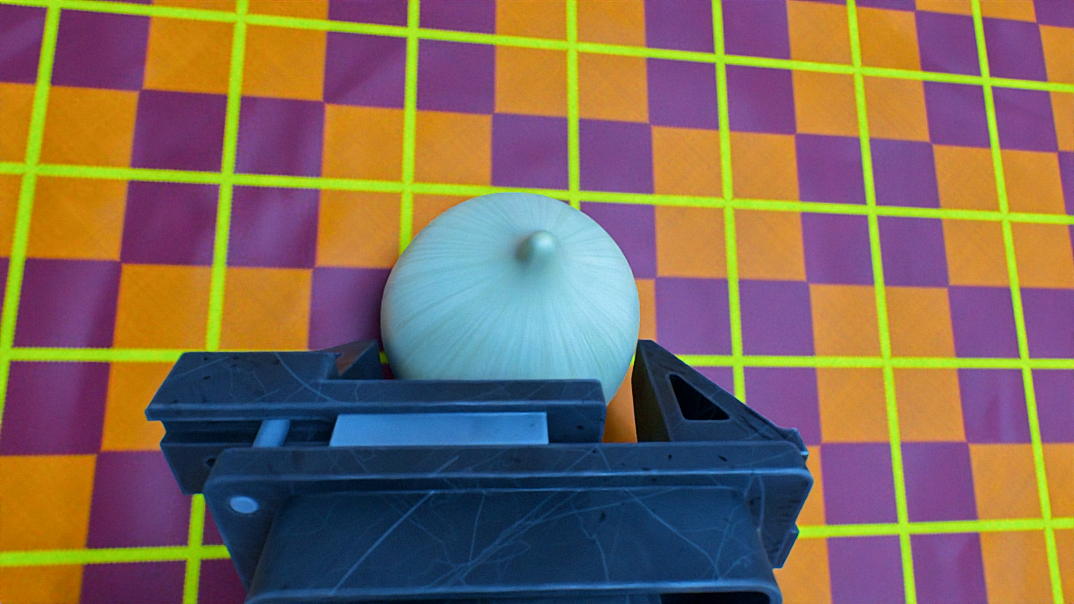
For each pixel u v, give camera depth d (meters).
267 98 0.208
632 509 0.103
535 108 0.222
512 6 0.228
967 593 0.215
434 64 0.219
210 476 0.102
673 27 0.236
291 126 0.208
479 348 0.143
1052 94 0.257
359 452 0.106
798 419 0.216
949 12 0.257
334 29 0.216
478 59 0.222
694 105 0.232
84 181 0.195
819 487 0.213
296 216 0.203
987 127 0.250
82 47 0.202
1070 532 0.224
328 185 0.206
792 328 0.222
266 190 0.203
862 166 0.238
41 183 0.193
